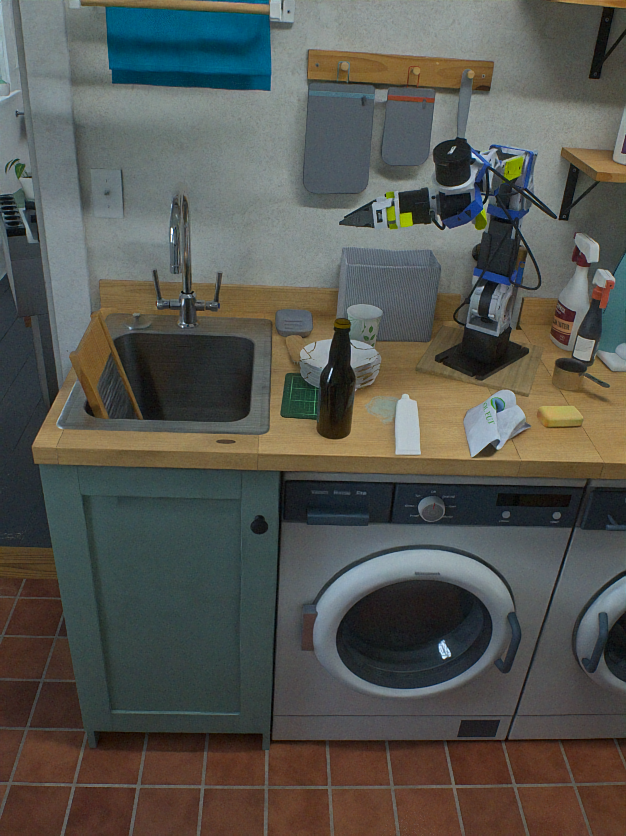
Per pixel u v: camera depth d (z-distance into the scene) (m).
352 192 1.722
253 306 1.883
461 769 1.868
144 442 1.382
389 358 1.727
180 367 1.812
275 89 1.637
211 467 1.387
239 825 1.713
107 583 1.552
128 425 1.420
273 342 1.761
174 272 1.531
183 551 1.514
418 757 1.890
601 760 1.907
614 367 1.728
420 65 1.607
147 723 1.782
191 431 1.418
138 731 1.797
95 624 1.602
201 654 1.673
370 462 1.395
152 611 1.598
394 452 1.403
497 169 1.296
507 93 1.657
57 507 1.435
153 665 1.687
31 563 2.389
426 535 1.551
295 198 1.764
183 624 1.622
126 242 1.803
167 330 1.777
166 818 1.715
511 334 1.879
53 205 1.731
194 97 1.639
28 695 1.974
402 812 1.763
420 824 1.739
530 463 1.410
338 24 1.573
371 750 1.900
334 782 1.819
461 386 1.634
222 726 1.797
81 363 1.450
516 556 1.591
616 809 1.793
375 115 1.673
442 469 1.409
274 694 1.794
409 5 1.559
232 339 1.782
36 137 1.650
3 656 2.076
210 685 1.729
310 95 1.609
